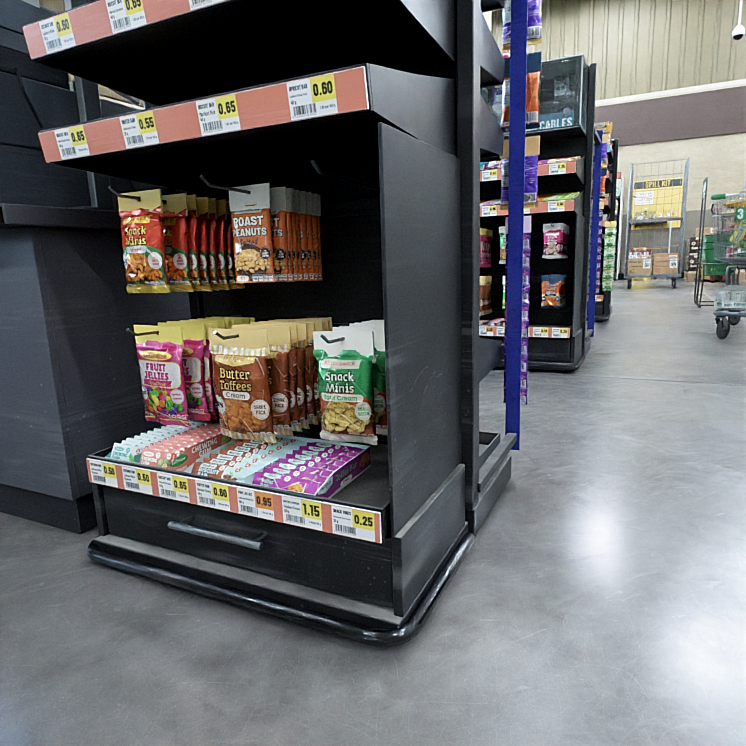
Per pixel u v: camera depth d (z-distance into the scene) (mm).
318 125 858
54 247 1092
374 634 796
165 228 1030
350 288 1120
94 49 905
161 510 1015
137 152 984
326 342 820
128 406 1271
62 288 1112
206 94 1180
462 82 934
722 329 3380
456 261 970
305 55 1064
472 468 1065
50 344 1096
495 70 1170
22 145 1095
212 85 1169
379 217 1062
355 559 842
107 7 811
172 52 979
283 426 998
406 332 786
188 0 752
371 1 815
